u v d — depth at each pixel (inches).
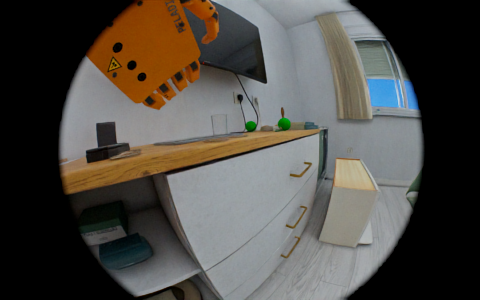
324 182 60.10
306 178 22.22
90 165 3.02
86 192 8.72
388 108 31.95
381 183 38.37
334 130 57.56
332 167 61.05
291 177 16.26
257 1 35.75
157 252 8.62
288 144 14.80
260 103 39.51
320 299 8.64
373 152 42.19
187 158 6.07
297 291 12.60
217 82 27.44
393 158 32.83
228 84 29.82
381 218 20.96
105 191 11.55
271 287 15.12
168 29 2.25
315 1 27.18
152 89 3.52
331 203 23.14
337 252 18.93
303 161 19.76
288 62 57.22
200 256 6.72
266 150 11.39
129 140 15.67
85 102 8.56
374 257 10.80
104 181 3.10
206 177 7.17
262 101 40.26
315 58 54.48
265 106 41.57
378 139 39.25
